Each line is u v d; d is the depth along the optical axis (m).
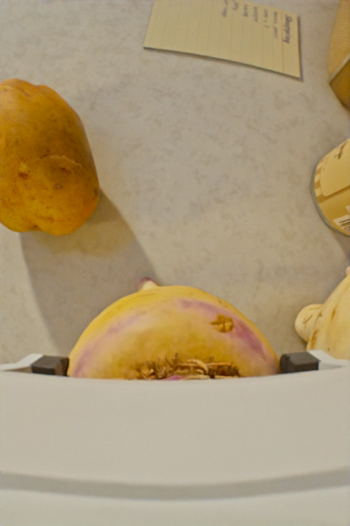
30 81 0.241
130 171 0.245
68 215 0.187
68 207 0.184
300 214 0.257
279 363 0.114
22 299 0.229
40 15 0.247
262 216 0.253
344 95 0.255
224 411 0.050
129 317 0.107
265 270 0.250
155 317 0.105
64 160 0.177
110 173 0.243
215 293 0.244
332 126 0.269
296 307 0.251
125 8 0.256
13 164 0.165
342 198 0.221
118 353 0.099
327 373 0.063
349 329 0.132
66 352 0.230
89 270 0.236
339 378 0.059
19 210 0.178
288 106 0.265
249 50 0.264
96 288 0.236
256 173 0.256
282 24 0.272
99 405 0.053
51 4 0.249
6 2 0.244
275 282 0.251
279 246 0.253
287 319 0.250
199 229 0.247
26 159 0.166
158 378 0.096
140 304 0.112
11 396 0.053
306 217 0.258
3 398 0.051
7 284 0.228
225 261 0.247
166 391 0.060
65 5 0.251
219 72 0.261
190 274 0.243
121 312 0.111
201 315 0.108
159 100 0.252
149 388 0.061
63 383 0.062
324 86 0.272
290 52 0.269
